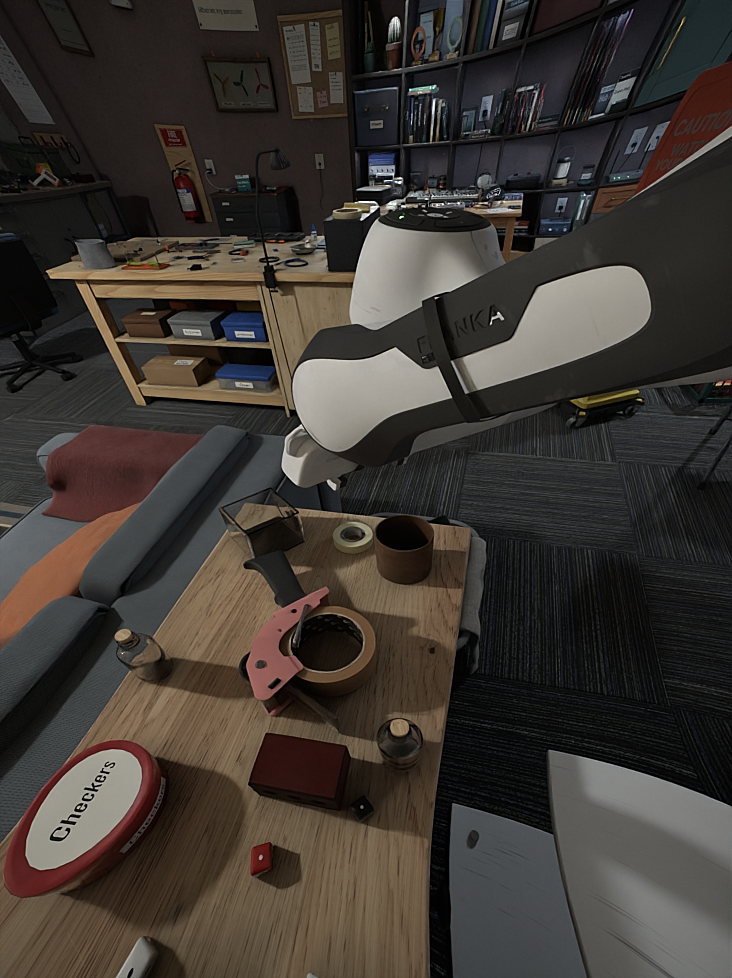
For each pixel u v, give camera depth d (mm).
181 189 4537
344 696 532
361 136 3755
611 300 144
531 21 3310
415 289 317
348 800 452
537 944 1023
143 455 1397
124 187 4818
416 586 643
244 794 461
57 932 422
